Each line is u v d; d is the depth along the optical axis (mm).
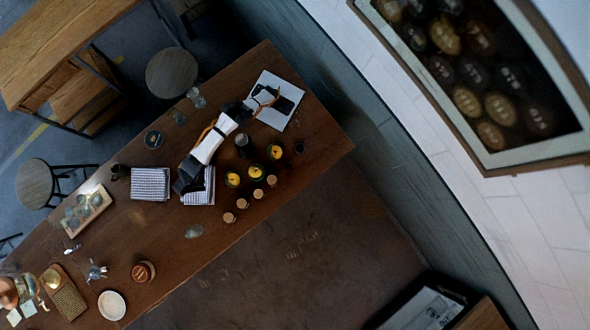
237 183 1473
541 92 639
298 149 1567
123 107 2431
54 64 1517
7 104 1478
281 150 1497
